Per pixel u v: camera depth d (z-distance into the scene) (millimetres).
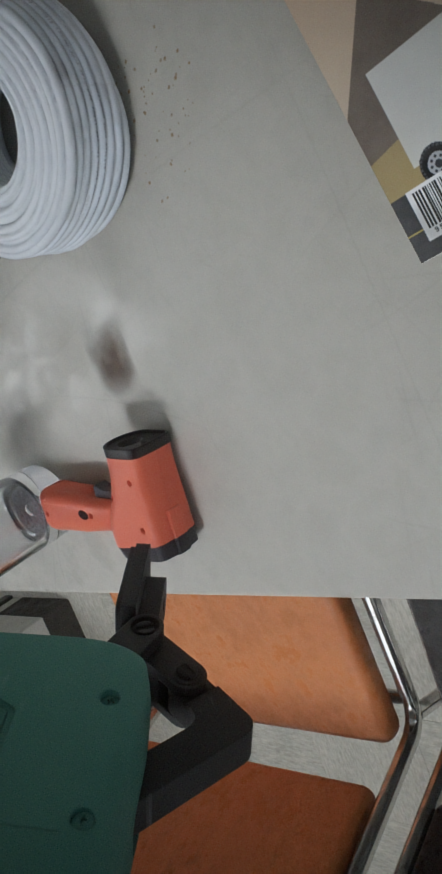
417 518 464
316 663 986
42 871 154
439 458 438
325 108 399
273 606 996
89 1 467
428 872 788
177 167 474
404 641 1520
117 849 169
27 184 480
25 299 621
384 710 964
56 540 737
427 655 871
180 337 529
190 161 466
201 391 536
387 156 384
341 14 371
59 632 2252
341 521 502
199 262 492
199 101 446
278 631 1009
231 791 1022
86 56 454
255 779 1018
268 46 406
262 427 514
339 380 460
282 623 998
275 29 400
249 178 445
